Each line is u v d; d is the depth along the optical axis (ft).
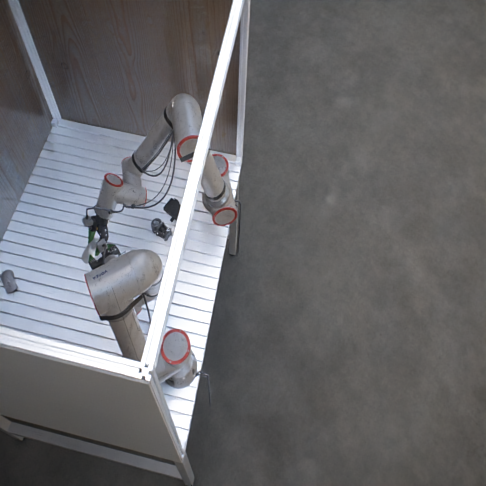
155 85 6.852
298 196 10.548
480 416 8.482
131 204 6.086
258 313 9.266
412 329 9.196
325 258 9.856
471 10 13.649
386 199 10.572
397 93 12.069
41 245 6.789
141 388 3.181
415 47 12.873
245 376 8.700
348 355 8.929
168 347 5.431
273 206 10.411
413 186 10.753
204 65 6.378
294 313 9.285
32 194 7.221
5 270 6.495
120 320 4.550
